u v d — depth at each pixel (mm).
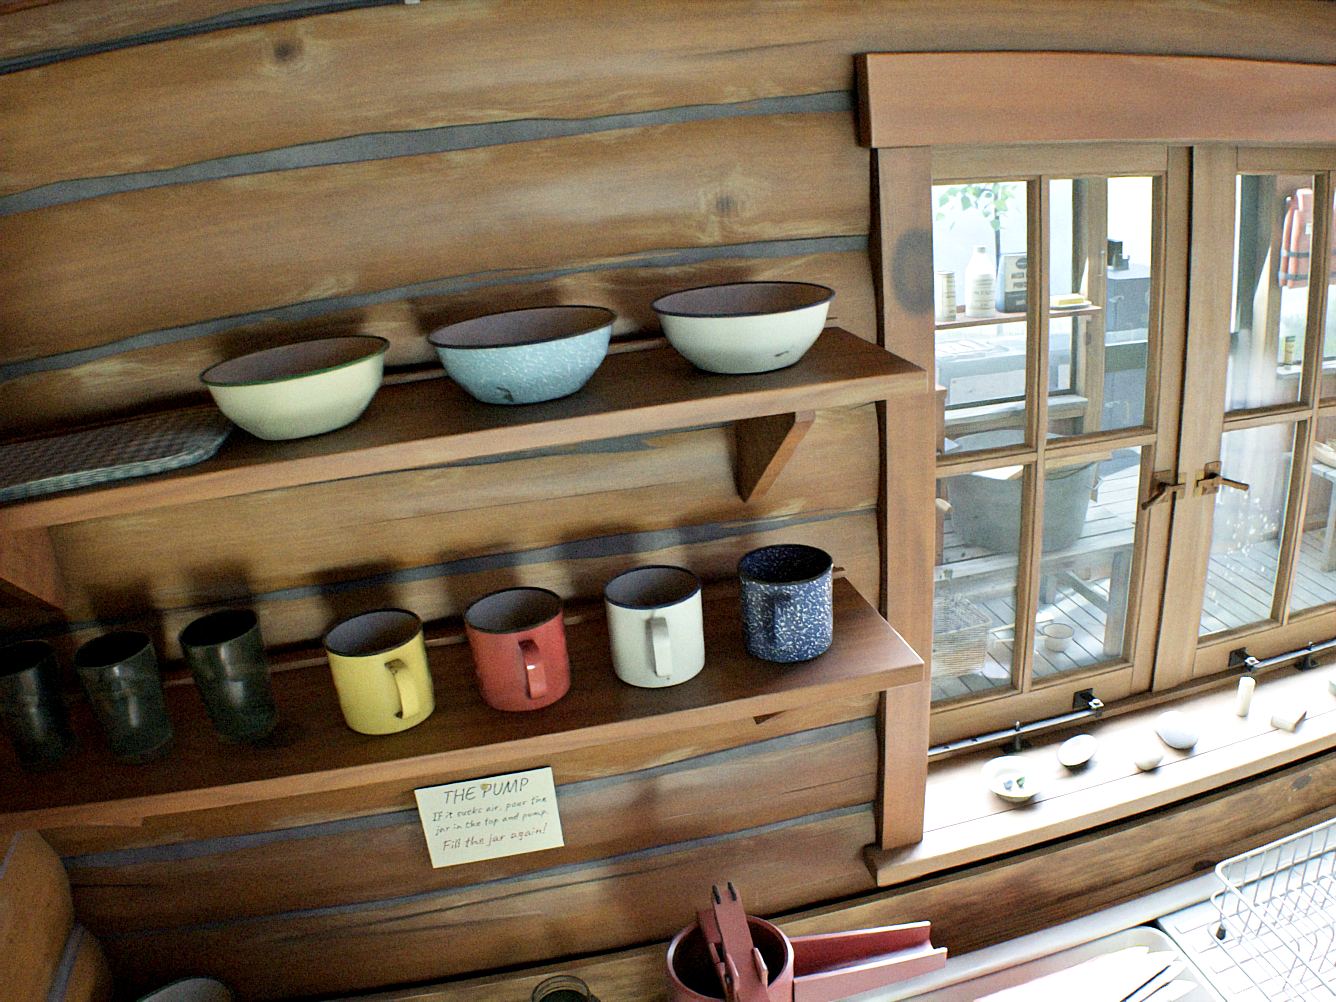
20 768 832
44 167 820
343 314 930
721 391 780
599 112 911
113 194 849
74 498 695
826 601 902
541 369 763
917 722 1184
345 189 884
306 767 817
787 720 1168
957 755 1412
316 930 1155
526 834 1147
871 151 959
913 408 1044
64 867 1063
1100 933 1265
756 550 949
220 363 805
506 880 1183
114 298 872
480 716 873
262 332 917
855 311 1015
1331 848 1241
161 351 903
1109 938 1273
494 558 1039
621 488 1030
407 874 1142
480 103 883
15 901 935
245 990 1162
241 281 893
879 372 795
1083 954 1271
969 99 928
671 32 887
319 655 983
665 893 1221
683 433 1033
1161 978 1099
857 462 1070
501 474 1005
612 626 889
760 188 951
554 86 888
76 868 1067
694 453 1035
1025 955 1248
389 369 945
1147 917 1277
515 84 880
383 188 890
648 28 882
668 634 844
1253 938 1186
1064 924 1287
